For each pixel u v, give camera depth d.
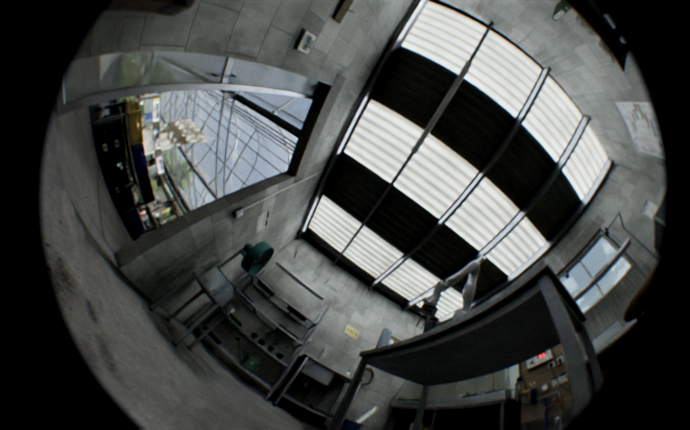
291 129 3.178
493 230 2.352
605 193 0.878
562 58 0.661
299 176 2.296
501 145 1.803
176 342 0.562
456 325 0.502
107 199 0.606
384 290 3.805
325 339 2.433
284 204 2.396
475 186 2.088
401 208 2.925
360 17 1.087
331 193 3.458
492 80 1.620
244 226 1.756
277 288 2.802
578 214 1.353
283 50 0.849
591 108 0.720
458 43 1.620
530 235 2.043
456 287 2.970
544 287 0.275
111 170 0.767
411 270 3.276
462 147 2.200
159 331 0.482
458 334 0.478
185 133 3.008
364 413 1.477
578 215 1.356
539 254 1.910
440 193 2.549
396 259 3.337
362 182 3.095
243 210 1.555
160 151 1.596
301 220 3.539
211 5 0.303
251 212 1.745
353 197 3.247
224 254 1.632
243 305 2.241
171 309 1.003
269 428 0.404
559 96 1.159
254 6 0.465
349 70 1.628
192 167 5.667
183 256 1.027
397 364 0.731
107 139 0.578
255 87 1.032
